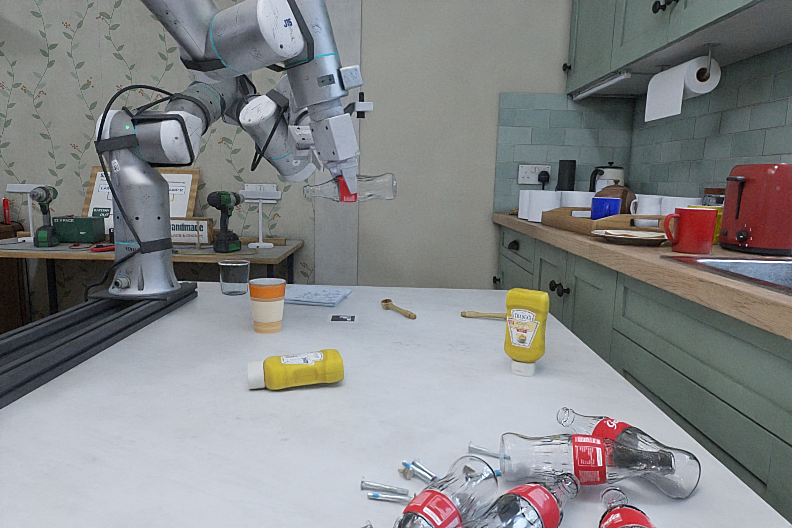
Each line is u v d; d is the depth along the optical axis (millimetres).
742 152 1672
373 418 743
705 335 884
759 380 753
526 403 809
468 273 2548
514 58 2398
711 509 553
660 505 558
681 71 1578
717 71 1555
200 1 831
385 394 828
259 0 803
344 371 922
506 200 2489
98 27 2355
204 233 2206
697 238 1108
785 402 703
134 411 744
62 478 576
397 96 2417
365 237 2515
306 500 549
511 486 585
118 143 1202
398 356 1009
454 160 2465
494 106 2429
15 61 2373
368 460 631
